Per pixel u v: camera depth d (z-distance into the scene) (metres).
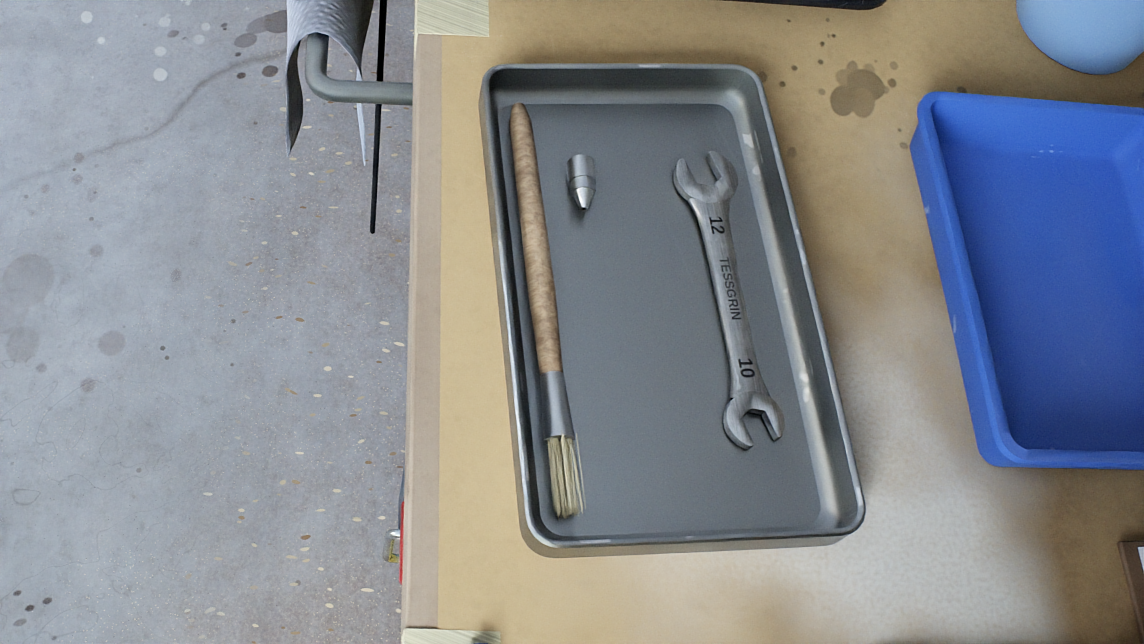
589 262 0.451
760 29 0.517
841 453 0.400
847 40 0.515
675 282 0.448
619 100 0.489
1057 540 0.403
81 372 1.343
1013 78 0.508
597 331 0.437
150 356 1.355
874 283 0.453
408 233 1.446
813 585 0.394
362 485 1.286
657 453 0.413
